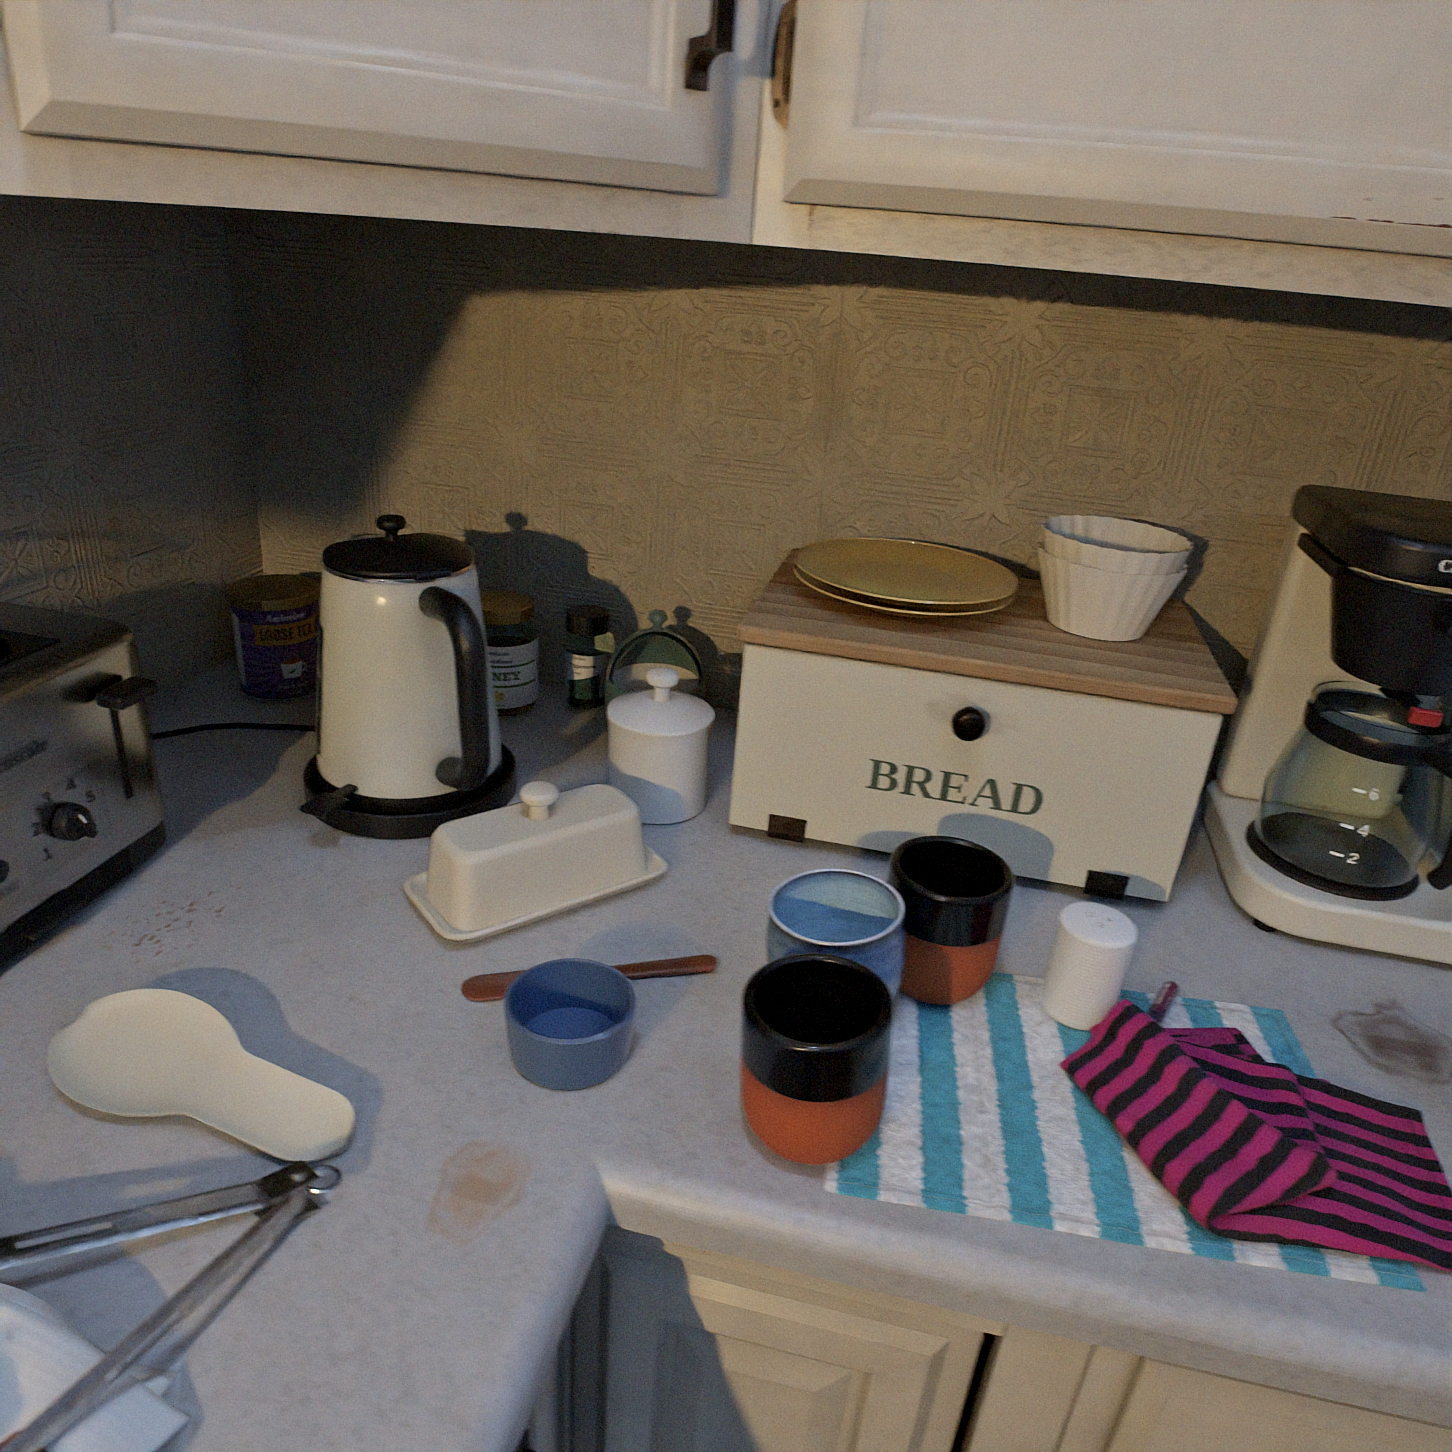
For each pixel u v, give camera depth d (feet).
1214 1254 1.785
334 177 1.753
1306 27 1.806
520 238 3.274
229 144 1.620
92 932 2.364
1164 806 2.624
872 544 3.195
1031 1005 2.365
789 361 3.240
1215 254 2.018
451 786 2.770
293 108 1.624
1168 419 3.060
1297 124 1.866
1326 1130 2.037
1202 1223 1.808
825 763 2.792
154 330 3.238
